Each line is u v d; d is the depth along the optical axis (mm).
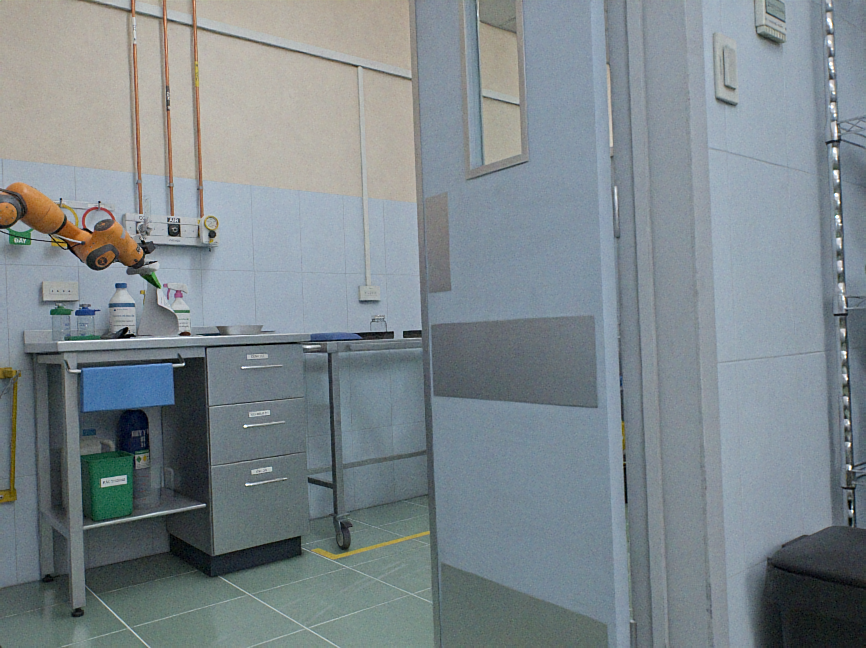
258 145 3368
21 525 2707
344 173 3664
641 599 1388
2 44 2718
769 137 1488
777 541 1456
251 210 3335
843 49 1742
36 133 2781
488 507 1662
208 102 3221
